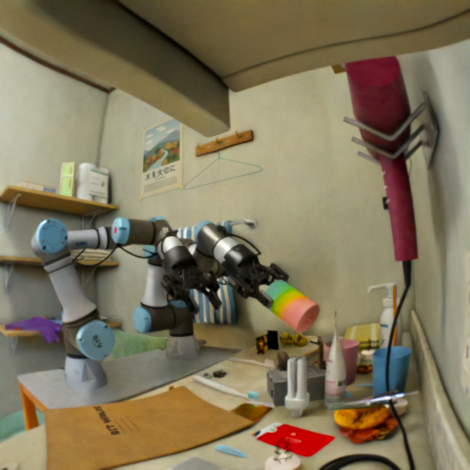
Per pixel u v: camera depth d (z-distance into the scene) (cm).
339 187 104.1
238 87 12.7
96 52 6.6
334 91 106.5
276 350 86.9
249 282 63.8
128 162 164.2
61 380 64.5
